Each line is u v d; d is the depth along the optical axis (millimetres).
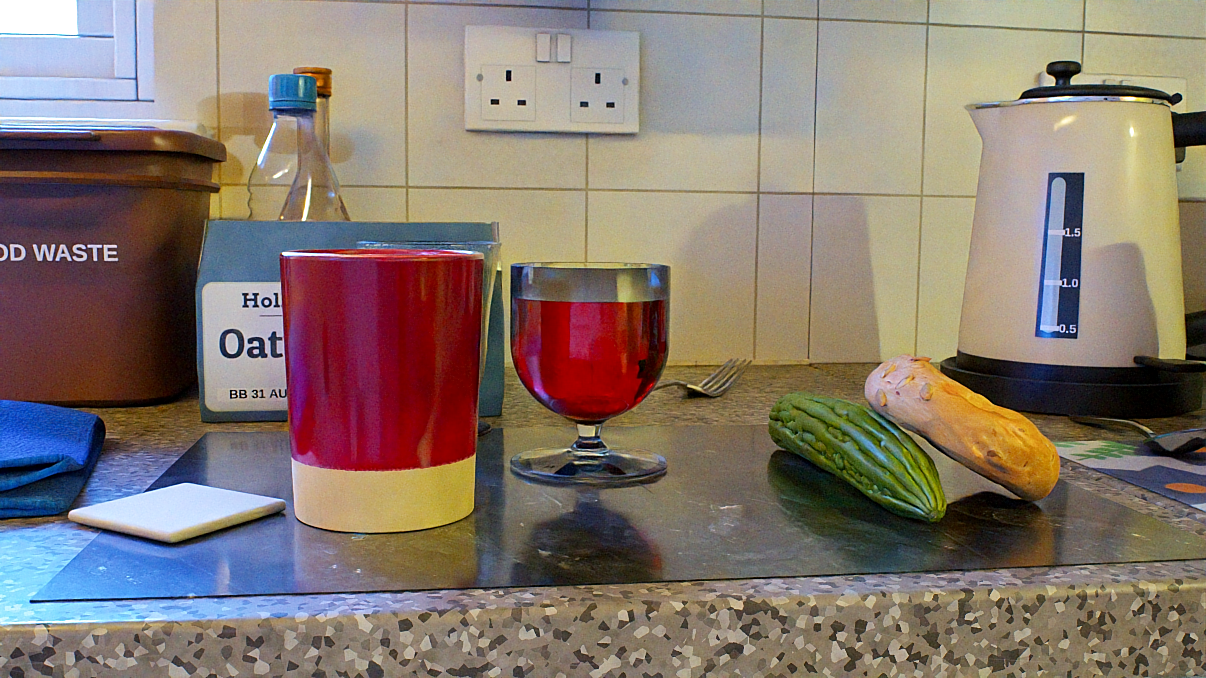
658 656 377
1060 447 643
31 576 393
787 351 1011
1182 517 492
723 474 565
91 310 723
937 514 463
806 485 544
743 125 984
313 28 922
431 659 365
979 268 813
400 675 364
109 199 713
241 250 686
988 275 801
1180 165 1040
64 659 348
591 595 383
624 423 709
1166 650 406
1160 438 609
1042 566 419
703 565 415
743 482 549
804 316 1010
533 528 462
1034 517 488
